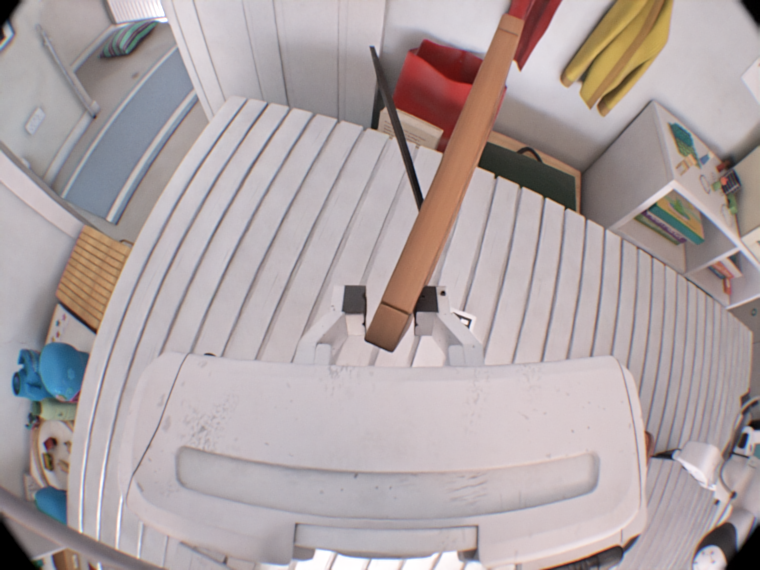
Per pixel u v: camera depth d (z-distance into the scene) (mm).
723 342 564
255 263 522
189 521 68
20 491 446
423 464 93
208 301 497
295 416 104
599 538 68
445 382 112
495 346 517
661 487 446
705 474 272
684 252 878
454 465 93
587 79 697
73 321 769
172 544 360
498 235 575
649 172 694
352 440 99
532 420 101
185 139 1516
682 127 672
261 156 582
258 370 116
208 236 528
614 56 574
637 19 446
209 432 98
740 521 130
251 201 553
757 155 468
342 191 572
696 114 622
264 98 1233
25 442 572
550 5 575
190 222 535
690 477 450
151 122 1535
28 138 1022
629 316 555
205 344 477
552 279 560
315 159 595
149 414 98
